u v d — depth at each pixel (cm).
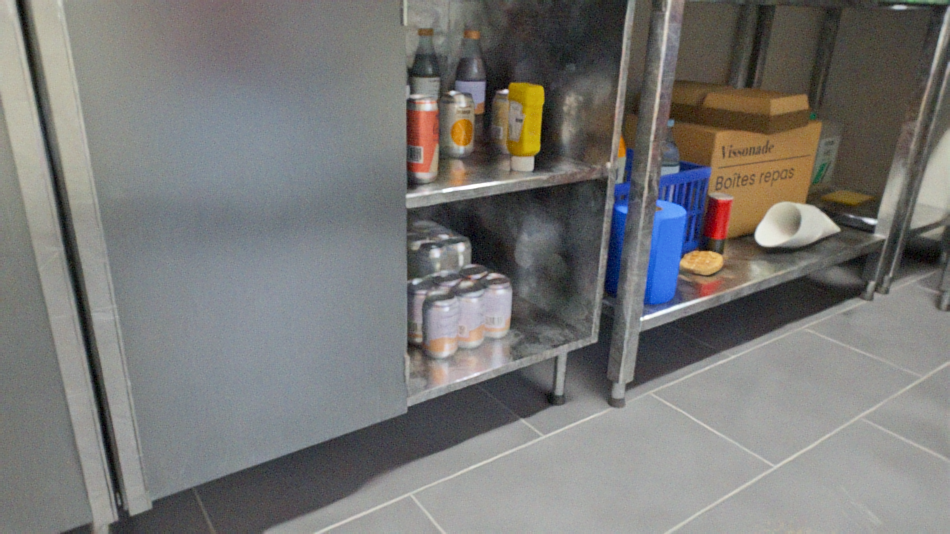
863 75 238.3
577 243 132.3
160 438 86.1
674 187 159.3
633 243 126.6
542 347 128.6
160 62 72.5
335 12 81.6
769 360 161.5
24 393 75.2
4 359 73.0
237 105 78.5
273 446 96.3
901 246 195.8
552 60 128.6
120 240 75.9
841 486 119.1
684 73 209.9
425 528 106.5
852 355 165.1
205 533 104.1
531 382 148.8
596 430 132.6
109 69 70.0
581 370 154.3
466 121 124.1
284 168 84.2
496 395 143.4
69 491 81.6
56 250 69.6
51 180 70.2
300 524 106.5
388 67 87.9
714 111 172.9
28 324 73.2
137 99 72.4
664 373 154.2
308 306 92.4
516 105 114.4
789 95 172.7
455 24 152.2
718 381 151.6
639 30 193.0
